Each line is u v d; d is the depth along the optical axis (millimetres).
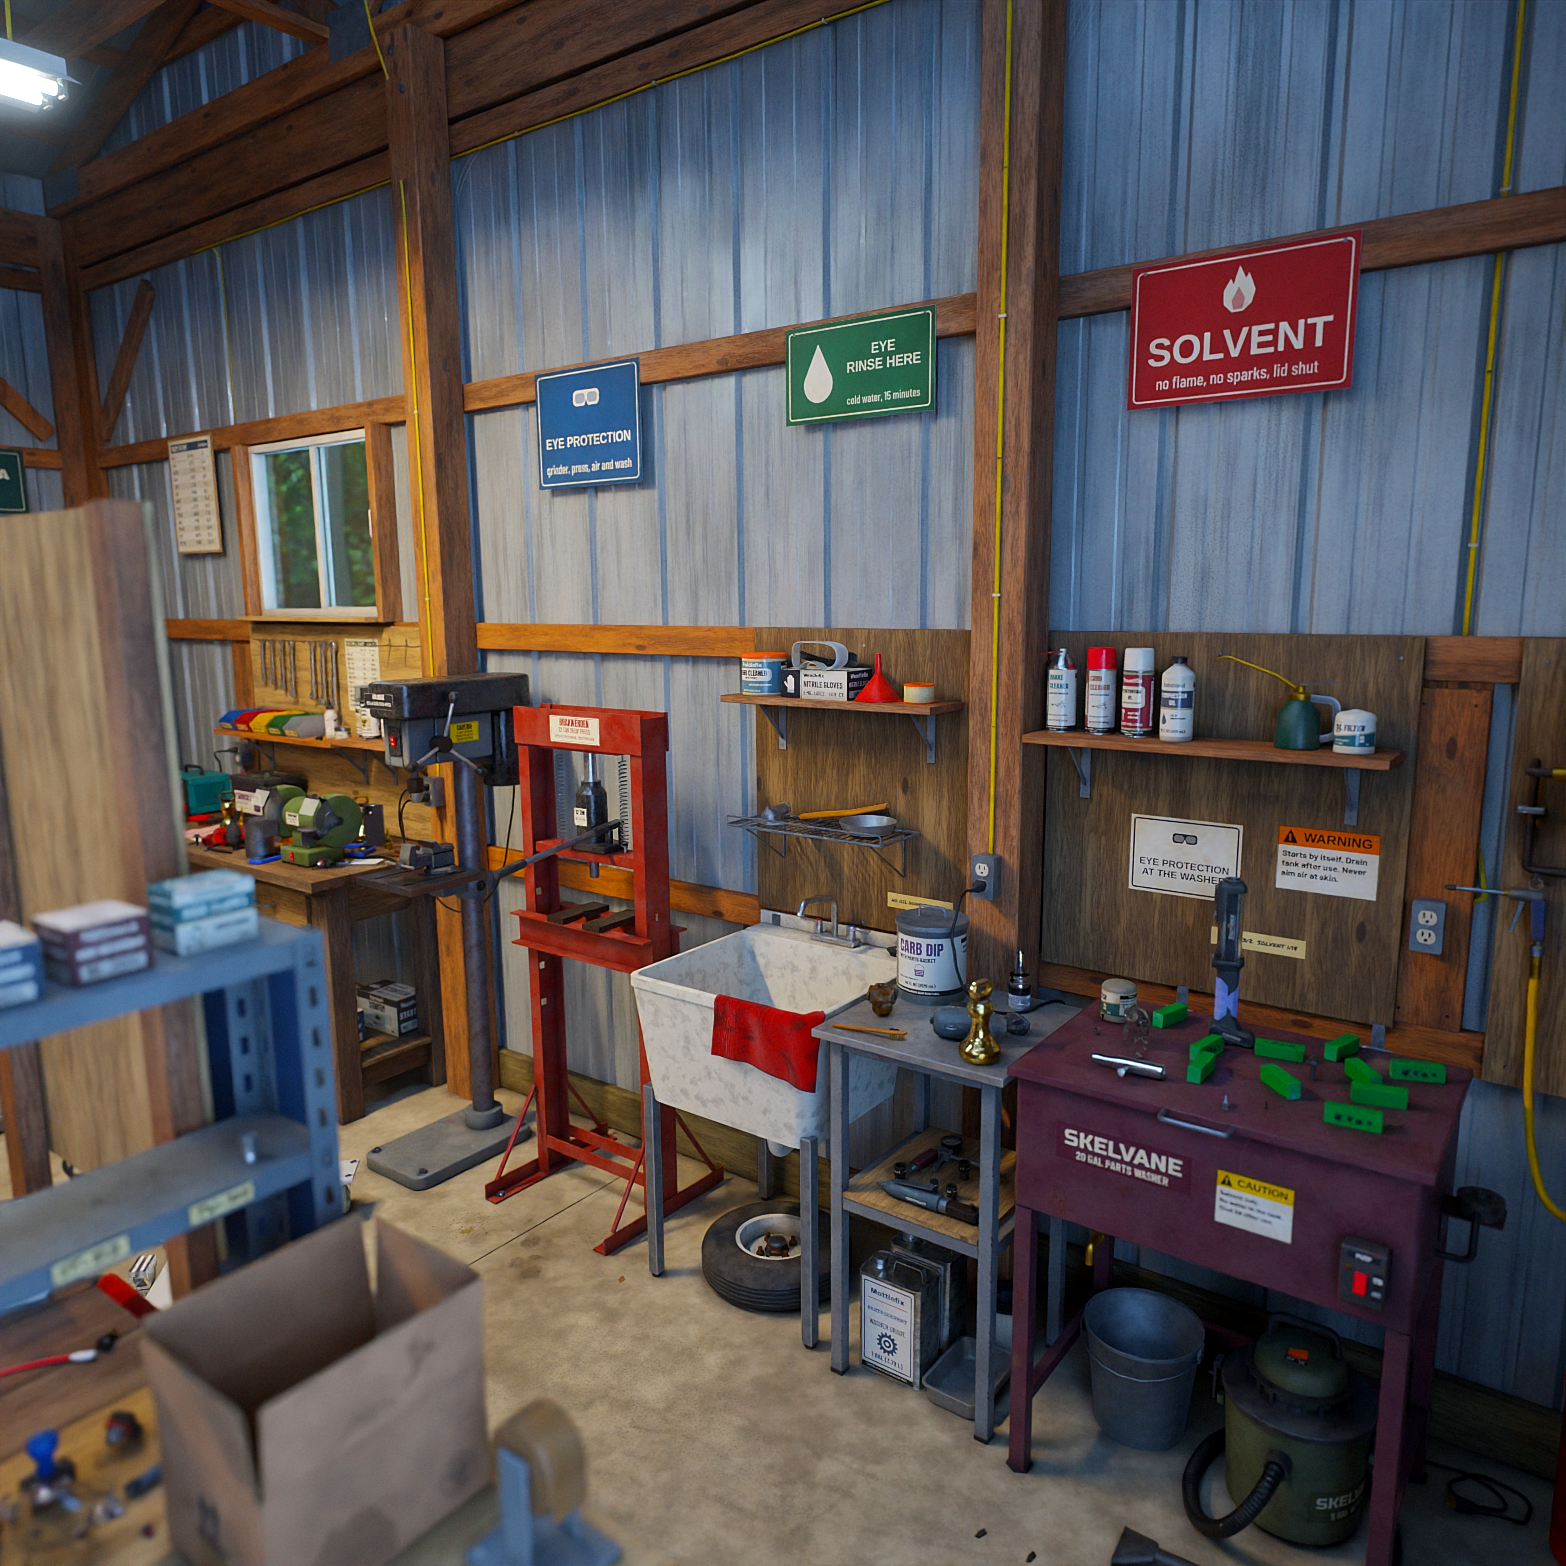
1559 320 2112
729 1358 2766
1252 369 2396
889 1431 2521
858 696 2929
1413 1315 1894
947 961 2683
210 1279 1470
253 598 4803
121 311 5288
